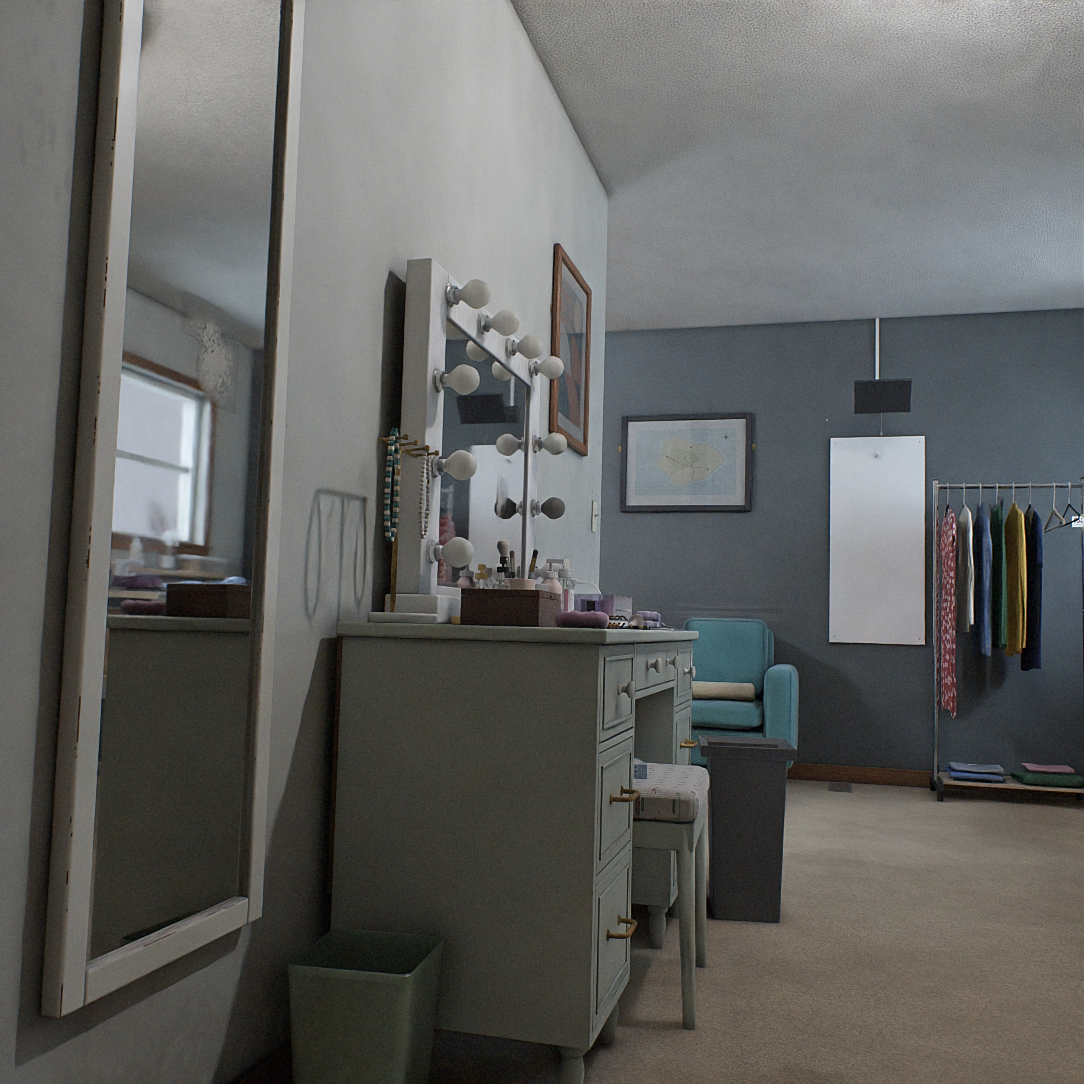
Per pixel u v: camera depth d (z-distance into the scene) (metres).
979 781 4.771
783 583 5.472
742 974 2.288
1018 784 4.737
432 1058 1.802
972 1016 2.073
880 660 5.311
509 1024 1.636
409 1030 1.480
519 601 1.702
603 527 5.758
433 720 1.711
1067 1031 2.008
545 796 1.651
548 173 3.158
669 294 5.158
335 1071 1.479
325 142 1.757
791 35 2.892
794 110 3.307
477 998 1.653
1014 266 4.637
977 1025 2.026
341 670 1.764
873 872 3.307
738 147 3.571
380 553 1.984
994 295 5.037
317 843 1.745
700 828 2.183
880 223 4.195
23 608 1.102
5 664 1.078
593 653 1.649
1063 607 5.102
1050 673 5.094
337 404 1.806
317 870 1.746
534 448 2.696
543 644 1.672
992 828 4.131
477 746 1.688
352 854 1.730
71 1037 1.177
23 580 1.102
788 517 5.493
